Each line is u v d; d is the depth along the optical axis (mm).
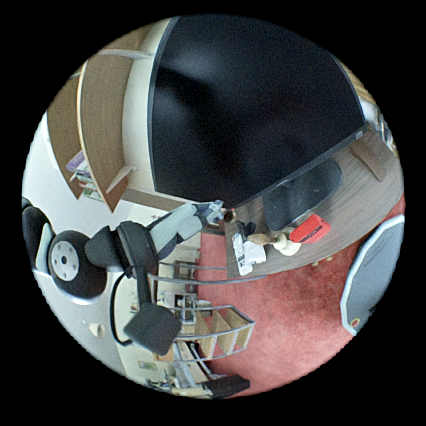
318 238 172
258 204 438
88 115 88
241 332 642
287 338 282
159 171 268
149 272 81
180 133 160
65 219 488
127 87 152
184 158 221
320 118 77
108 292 1320
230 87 84
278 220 306
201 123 142
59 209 376
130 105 218
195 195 389
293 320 367
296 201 256
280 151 167
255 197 354
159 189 369
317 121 84
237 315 831
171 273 2486
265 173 235
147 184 561
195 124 144
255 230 418
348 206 117
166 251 105
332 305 190
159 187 354
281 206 306
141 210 3226
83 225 885
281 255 274
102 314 701
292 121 106
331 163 154
